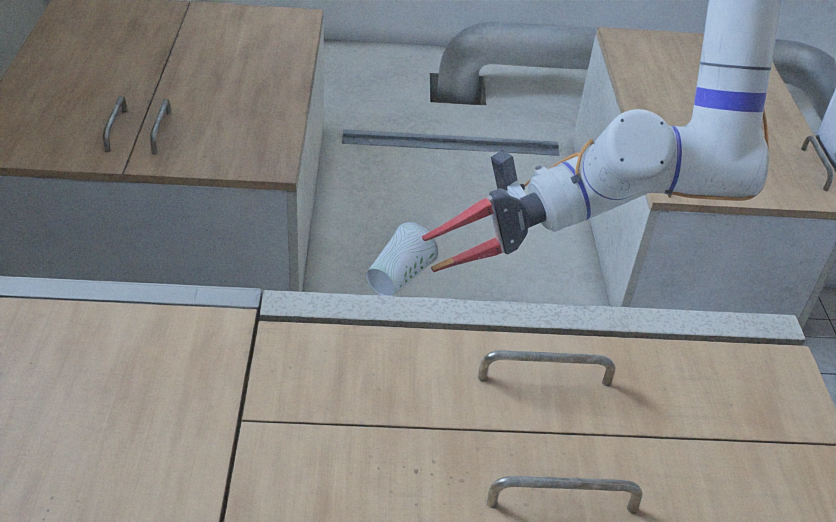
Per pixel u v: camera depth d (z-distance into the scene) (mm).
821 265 1727
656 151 1278
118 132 1670
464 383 922
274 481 821
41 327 938
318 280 1884
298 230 1680
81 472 814
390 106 2389
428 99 2427
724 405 924
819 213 1645
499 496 826
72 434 843
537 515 814
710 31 1304
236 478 821
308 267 1911
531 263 1969
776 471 868
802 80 2366
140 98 1757
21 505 786
